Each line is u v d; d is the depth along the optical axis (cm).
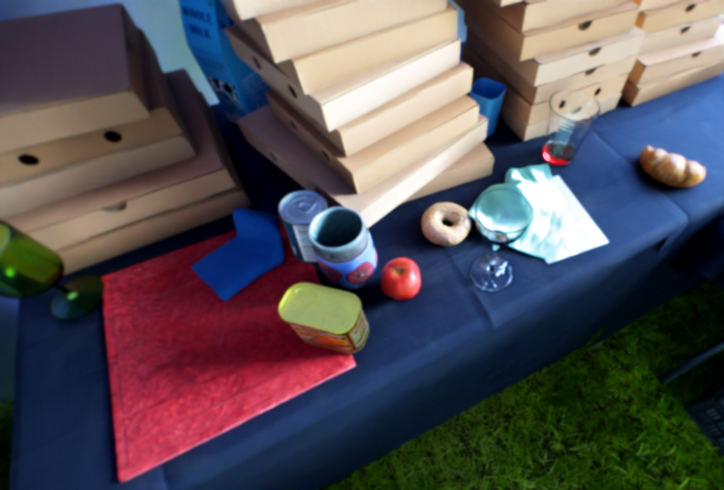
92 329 54.3
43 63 51.1
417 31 54.4
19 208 53.1
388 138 59.2
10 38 53.9
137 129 54.2
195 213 62.8
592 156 79.5
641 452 116.5
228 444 47.3
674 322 142.1
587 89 78.2
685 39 87.3
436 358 56.6
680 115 88.7
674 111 89.4
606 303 88.1
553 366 128.8
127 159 56.1
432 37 56.7
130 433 47.1
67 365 51.5
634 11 69.5
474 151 71.7
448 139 65.7
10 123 46.0
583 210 70.9
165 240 63.1
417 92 58.7
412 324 57.1
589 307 84.5
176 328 54.6
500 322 59.5
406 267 56.1
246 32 56.8
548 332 84.8
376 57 53.0
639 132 84.5
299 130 62.1
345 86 51.3
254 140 66.6
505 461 113.8
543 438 118.1
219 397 49.8
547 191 71.1
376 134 57.8
